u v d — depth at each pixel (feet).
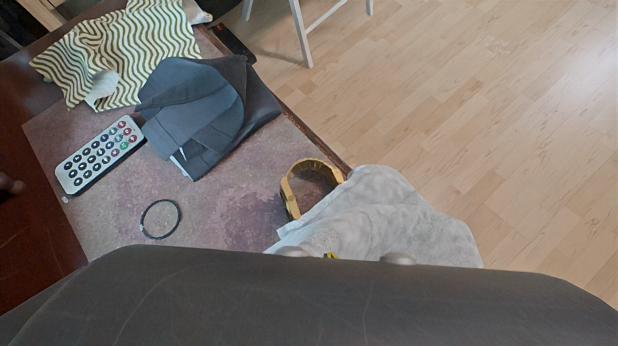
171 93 1.200
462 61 4.267
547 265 3.180
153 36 1.395
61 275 1.059
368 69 4.385
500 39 4.340
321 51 4.606
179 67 1.255
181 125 1.164
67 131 1.296
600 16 4.303
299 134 1.169
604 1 4.393
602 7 4.357
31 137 1.305
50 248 1.103
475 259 0.895
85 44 1.301
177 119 1.169
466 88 4.094
